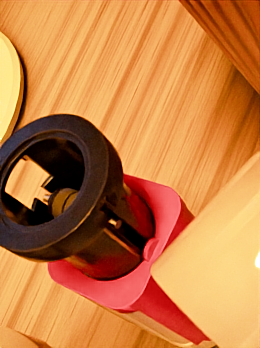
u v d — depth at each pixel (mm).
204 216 91
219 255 84
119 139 205
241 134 184
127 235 119
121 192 104
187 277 85
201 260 85
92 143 104
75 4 248
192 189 183
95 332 176
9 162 112
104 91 218
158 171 192
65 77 231
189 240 89
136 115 206
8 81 231
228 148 184
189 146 190
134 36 224
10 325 191
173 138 195
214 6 93
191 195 182
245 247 83
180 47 211
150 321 129
